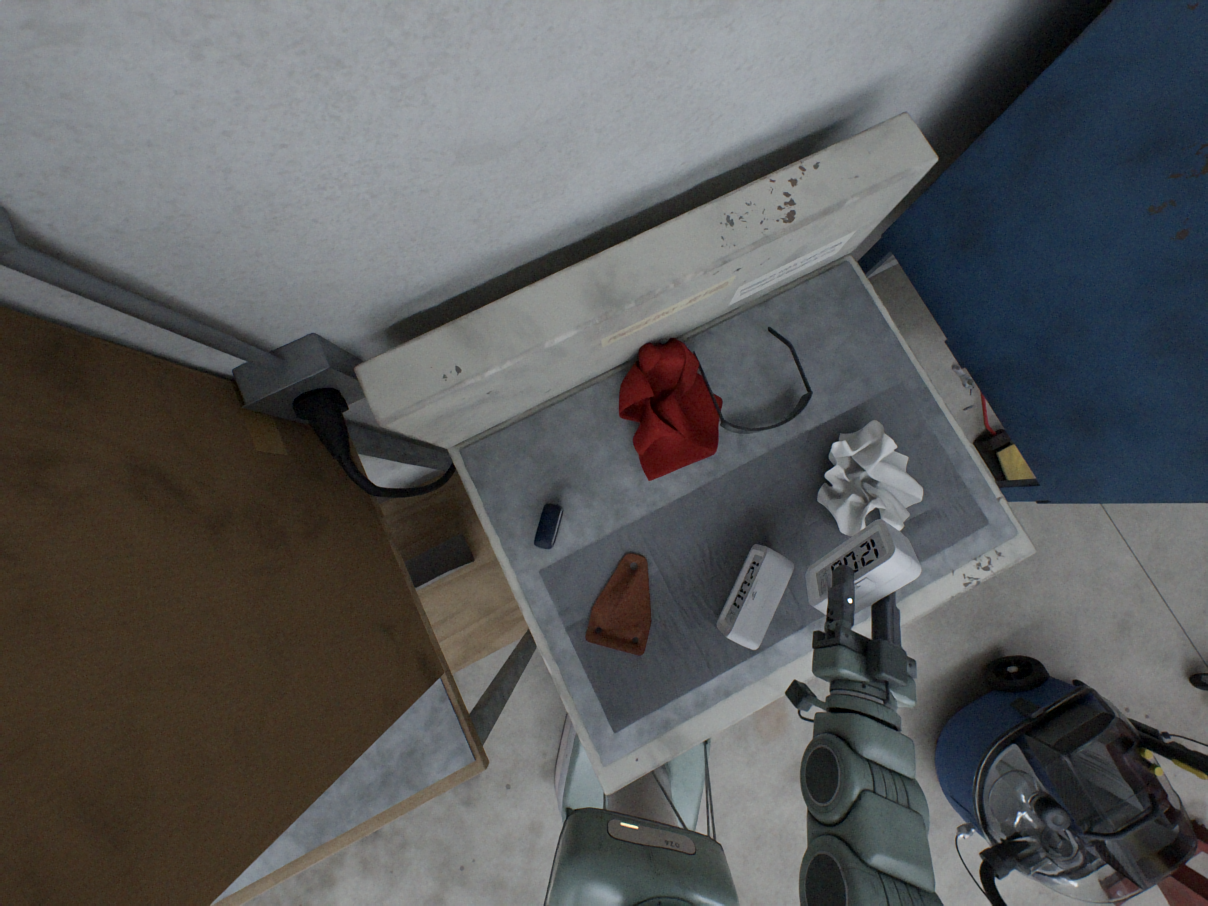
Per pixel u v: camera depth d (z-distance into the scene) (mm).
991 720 1325
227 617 375
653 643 648
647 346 659
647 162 527
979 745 1283
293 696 399
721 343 717
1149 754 1189
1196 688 1519
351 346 584
